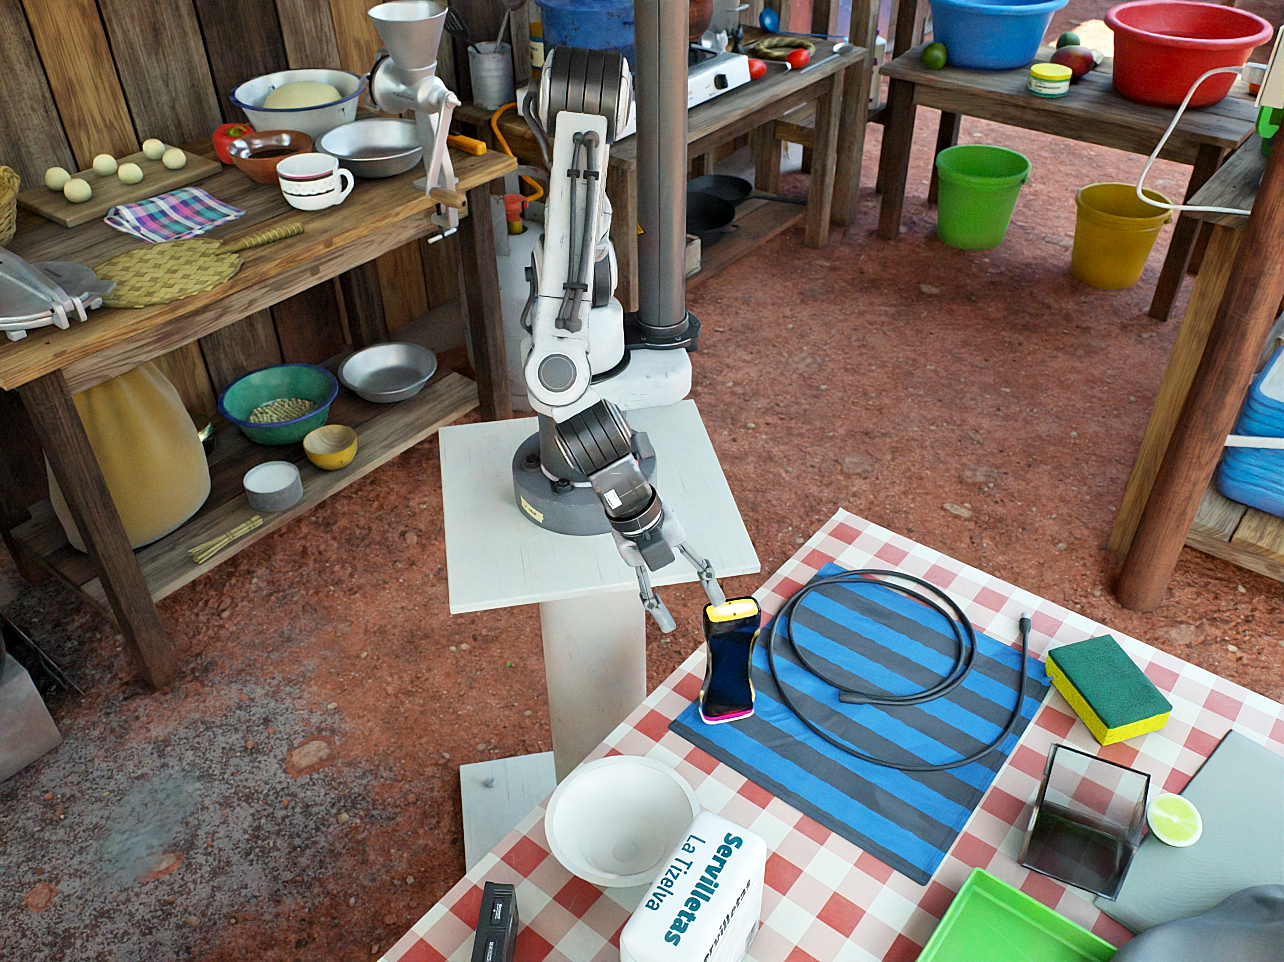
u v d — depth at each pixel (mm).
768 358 2996
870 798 968
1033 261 3454
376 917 1682
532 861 921
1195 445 1948
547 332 797
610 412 810
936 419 2754
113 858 1767
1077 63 3084
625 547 877
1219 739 1018
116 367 1746
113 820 1826
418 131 2031
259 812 1835
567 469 1214
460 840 1788
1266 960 770
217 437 2433
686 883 765
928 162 4122
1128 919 871
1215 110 2918
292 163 2013
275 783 1882
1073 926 842
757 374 2929
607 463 827
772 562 2324
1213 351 1853
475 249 2283
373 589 2268
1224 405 1886
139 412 2011
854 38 3323
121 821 1824
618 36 2518
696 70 2778
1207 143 2787
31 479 2377
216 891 1720
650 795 935
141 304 1707
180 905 1701
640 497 843
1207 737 1020
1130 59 2904
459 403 2535
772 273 3401
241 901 1705
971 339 3068
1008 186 3358
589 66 804
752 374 2928
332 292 2842
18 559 2239
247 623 2194
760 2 3870
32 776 1898
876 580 1186
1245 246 1747
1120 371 2928
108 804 1852
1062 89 2999
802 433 2707
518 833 943
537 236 2584
